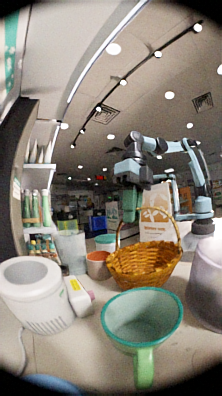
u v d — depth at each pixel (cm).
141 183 23.3
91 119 180.3
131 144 25.3
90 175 597.9
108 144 295.0
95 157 377.0
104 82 92.5
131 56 42.1
